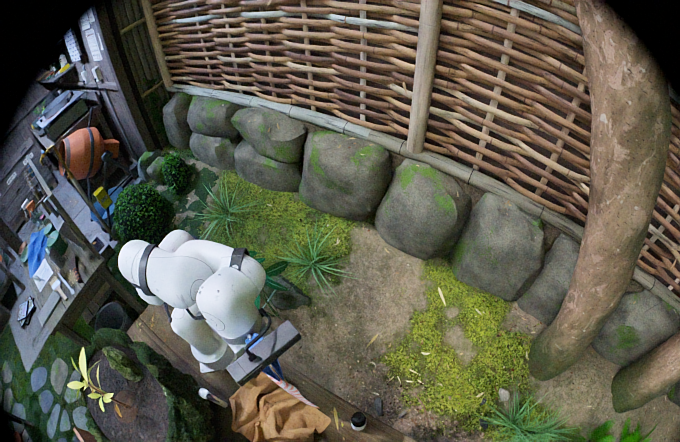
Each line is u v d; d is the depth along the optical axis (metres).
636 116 0.370
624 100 0.369
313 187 1.529
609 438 1.083
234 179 1.819
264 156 1.612
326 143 1.345
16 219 2.212
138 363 0.759
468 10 0.712
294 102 1.432
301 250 1.655
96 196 1.826
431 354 1.423
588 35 0.353
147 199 1.761
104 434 0.654
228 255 0.520
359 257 1.571
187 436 0.676
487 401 1.295
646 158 0.416
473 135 1.068
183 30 1.286
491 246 1.194
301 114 1.414
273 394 0.919
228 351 0.960
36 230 1.308
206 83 1.658
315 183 1.496
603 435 1.098
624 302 1.054
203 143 1.773
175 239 0.642
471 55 0.834
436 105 1.107
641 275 0.956
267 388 0.918
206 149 1.781
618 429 1.072
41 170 2.321
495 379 1.293
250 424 0.880
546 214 1.098
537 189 1.089
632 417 1.052
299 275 1.658
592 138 0.520
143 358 0.697
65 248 1.202
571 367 1.201
